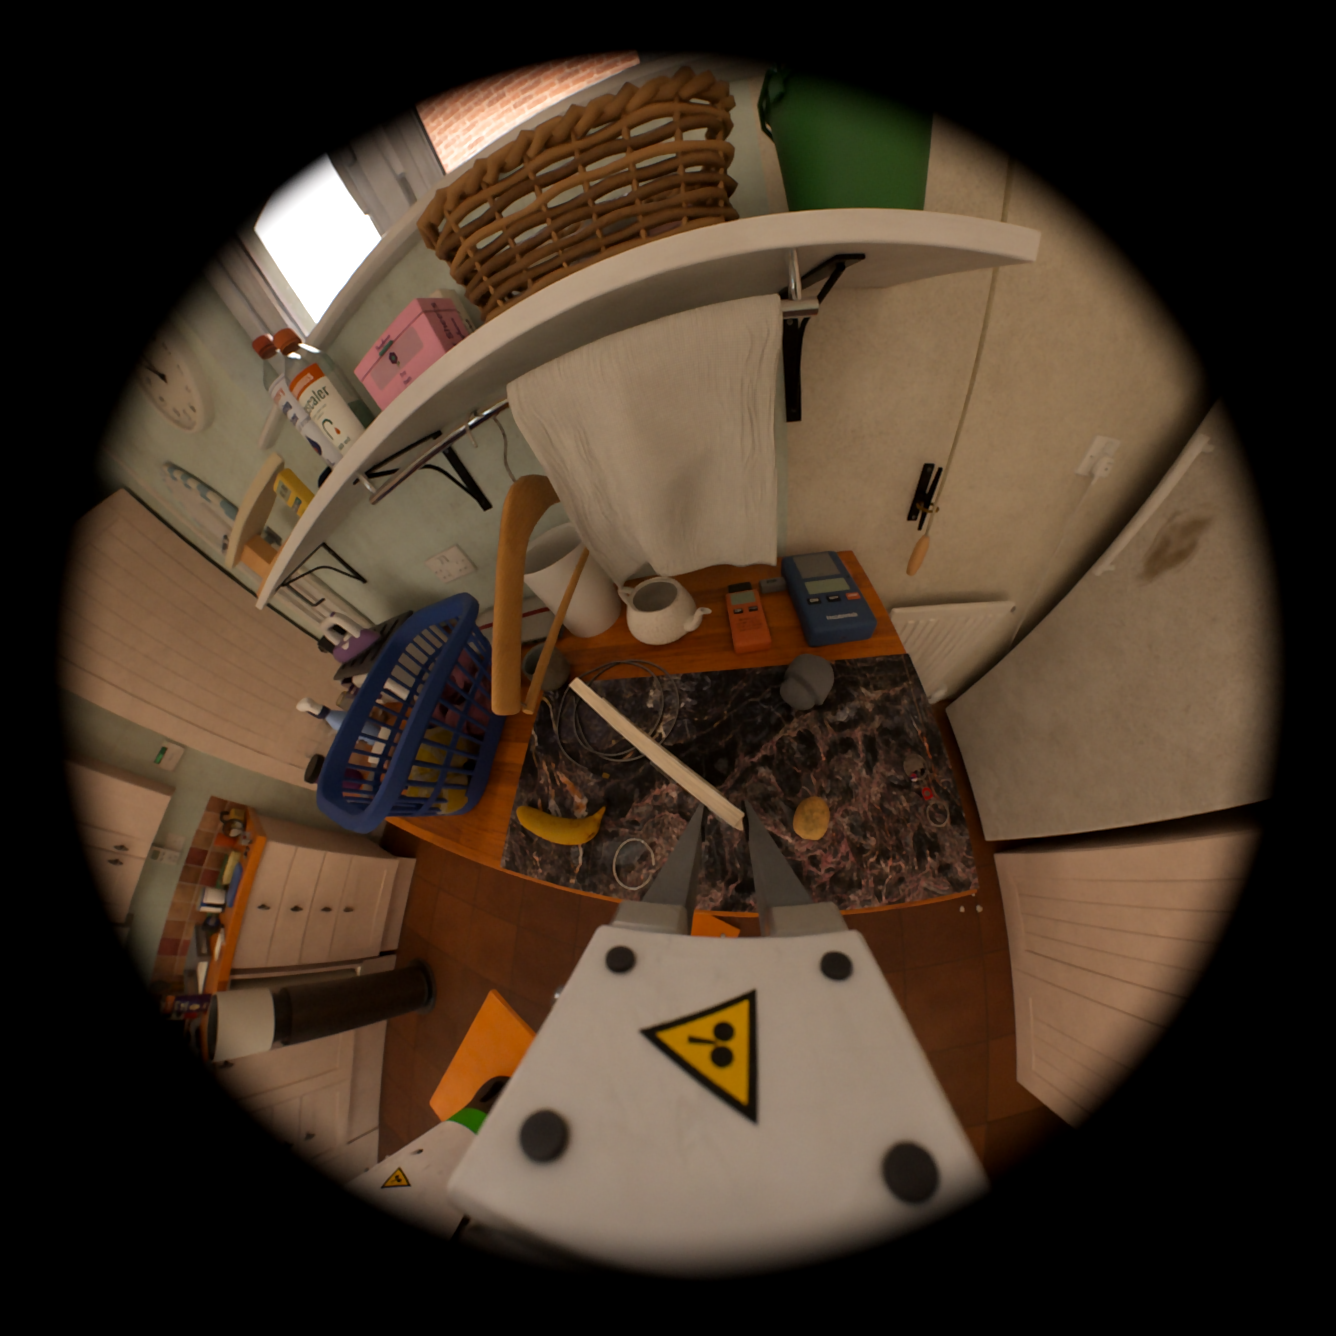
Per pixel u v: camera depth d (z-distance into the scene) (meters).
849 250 0.082
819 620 0.395
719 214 0.084
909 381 0.250
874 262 0.097
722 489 0.246
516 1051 0.199
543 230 0.085
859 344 0.230
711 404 0.177
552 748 0.447
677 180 0.062
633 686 0.474
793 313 0.119
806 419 0.334
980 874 0.655
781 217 0.069
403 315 0.134
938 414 0.273
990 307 0.117
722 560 0.309
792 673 0.356
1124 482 0.198
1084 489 0.253
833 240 0.074
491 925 1.007
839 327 0.219
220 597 0.499
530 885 1.099
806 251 0.089
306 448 0.298
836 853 0.266
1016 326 0.132
